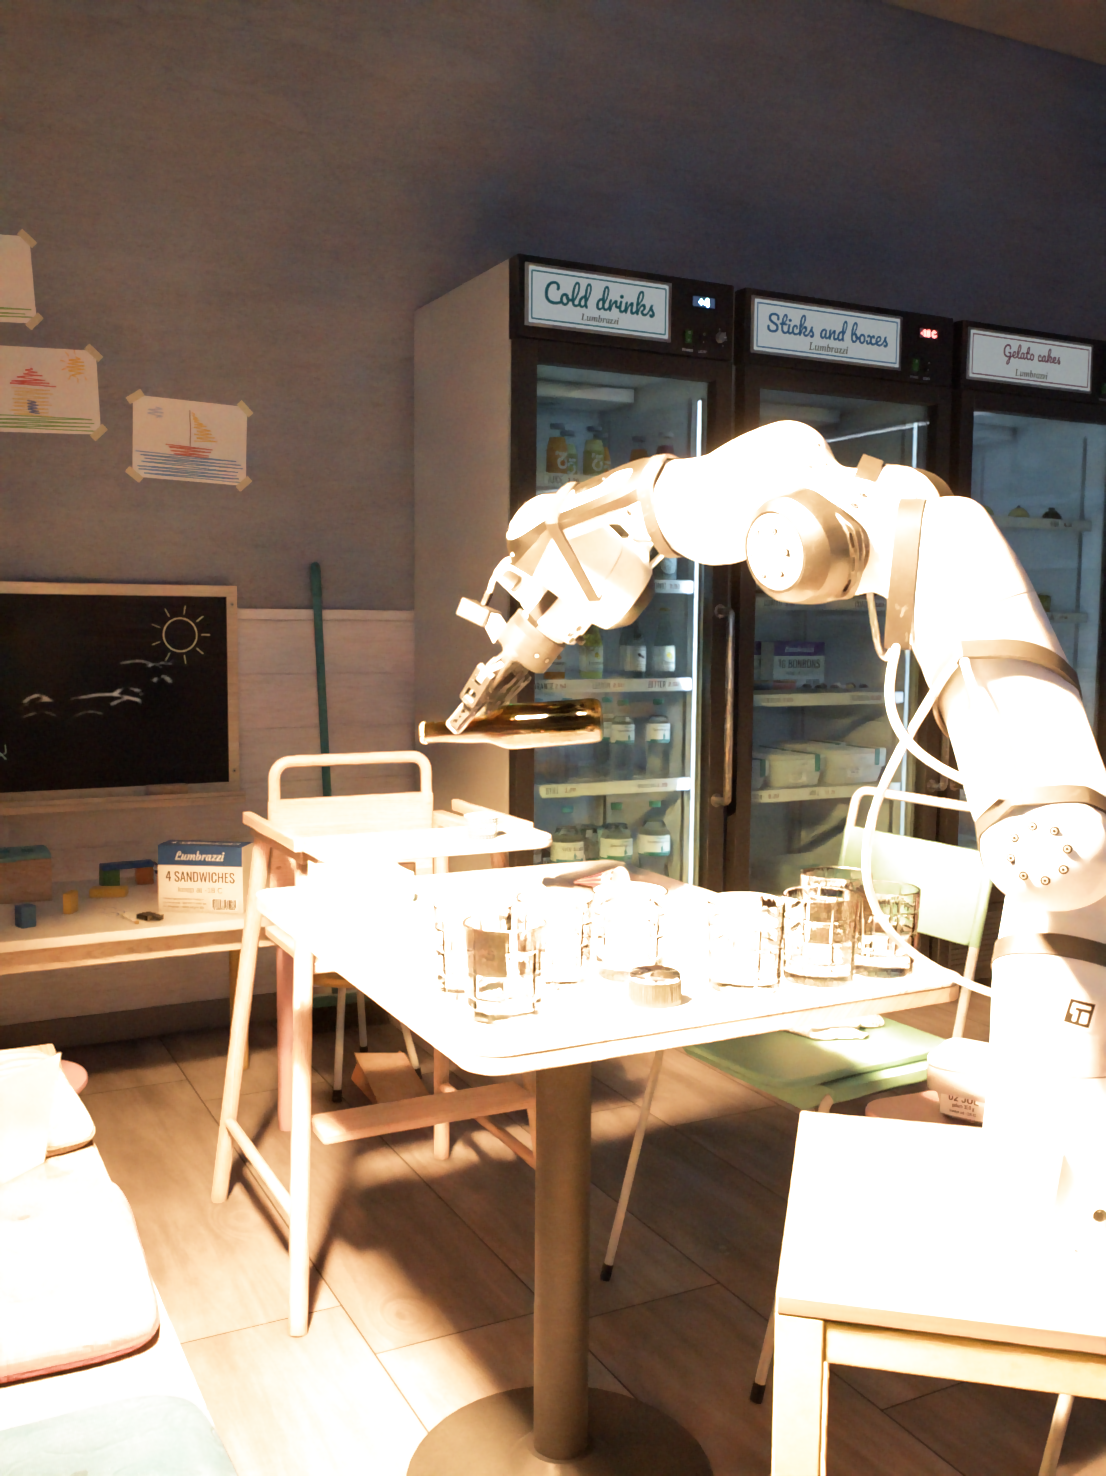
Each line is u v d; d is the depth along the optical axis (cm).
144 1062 337.1
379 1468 176.8
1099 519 417.4
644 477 133.7
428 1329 211.5
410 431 377.6
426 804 256.3
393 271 371.3
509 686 165.6
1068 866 98.3
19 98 324.2
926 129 453.3
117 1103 308.6
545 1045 121.6
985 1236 109.0
